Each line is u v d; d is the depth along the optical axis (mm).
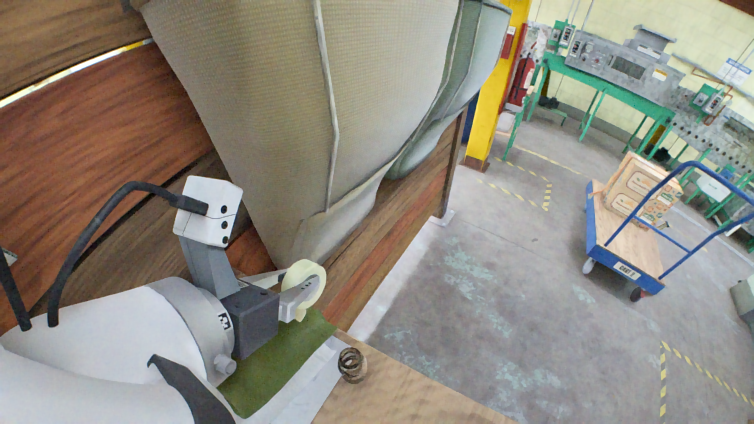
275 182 238
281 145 195
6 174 94
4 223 105
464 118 1118
